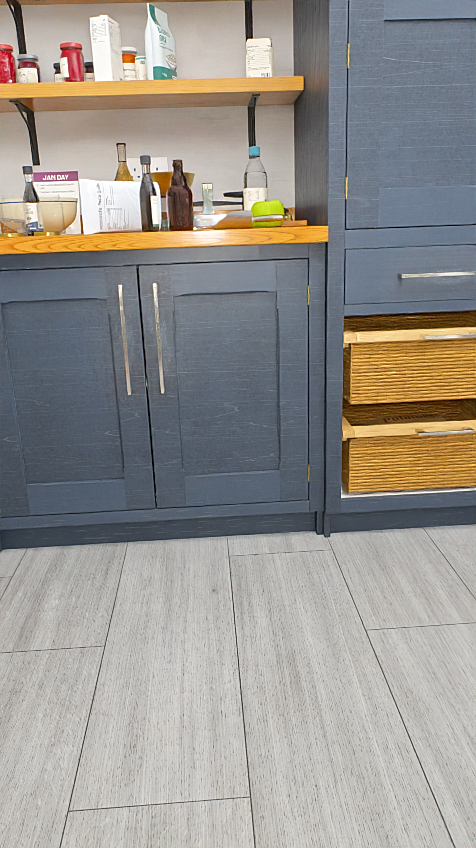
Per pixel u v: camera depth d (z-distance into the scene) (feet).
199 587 5.609
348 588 5.515
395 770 3.679
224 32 6.701
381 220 5.459
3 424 5.854
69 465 6.041
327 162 5.324
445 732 3.937
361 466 6.217
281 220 5.556
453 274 5.515
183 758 3.815
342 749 3.838
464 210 5.476
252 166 7.106
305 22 5.997
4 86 6.029
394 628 4.957
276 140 7.042
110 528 6.406
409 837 3.278
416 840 3.261
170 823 3.403
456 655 4.622
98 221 5.650
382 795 3.522
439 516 6.518
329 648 4.748
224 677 4.484
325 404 5.979
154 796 3.567
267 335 5.789
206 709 4.194
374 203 5.414
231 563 5.986
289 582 5.636
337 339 5.742
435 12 5.016
